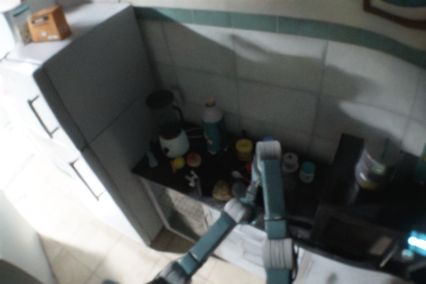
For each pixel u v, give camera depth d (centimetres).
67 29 113.2
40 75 101.4
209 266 194.0
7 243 145.1
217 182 139.5
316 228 105.1
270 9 103.5
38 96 106.8
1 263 132.7
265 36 112.0
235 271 189.0
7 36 148.3
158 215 206.9
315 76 112.6
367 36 90.1
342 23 92.7
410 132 103.4
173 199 184.2
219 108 141.5
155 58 155.7
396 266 94.7
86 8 141.0
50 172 282.8
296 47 108.4
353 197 94.1
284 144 149.3
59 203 252.2
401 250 85.9
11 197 264.0
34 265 169.0
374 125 112.9
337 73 106.7
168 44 143.1
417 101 92.2
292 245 72.8
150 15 135.8
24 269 146.9
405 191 90.4
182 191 141.3
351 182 98.4
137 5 135.9
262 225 122.3
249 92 136.7
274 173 82.3
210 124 138.9
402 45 82.4
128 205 173.3
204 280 187.6
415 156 99.9
